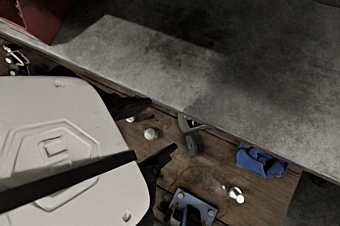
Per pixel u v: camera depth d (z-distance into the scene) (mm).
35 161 67
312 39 221
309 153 201
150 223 115
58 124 79
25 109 73
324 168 196
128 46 261
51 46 283
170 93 238
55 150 74
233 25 240
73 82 99
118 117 156
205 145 471
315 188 1008
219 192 447
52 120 78
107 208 78
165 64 246
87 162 82
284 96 215
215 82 231
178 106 234
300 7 230
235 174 448
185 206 440
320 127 203
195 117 229
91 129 91
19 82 78
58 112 83
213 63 236
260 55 228
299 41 223
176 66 243
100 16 277
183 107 233
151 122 505
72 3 286
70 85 96
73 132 83
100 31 273
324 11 224
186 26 251
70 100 91
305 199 1007
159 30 257
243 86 225
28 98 76
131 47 259
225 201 441
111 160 89
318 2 249
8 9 289
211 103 227
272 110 214
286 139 207
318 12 225
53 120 79
